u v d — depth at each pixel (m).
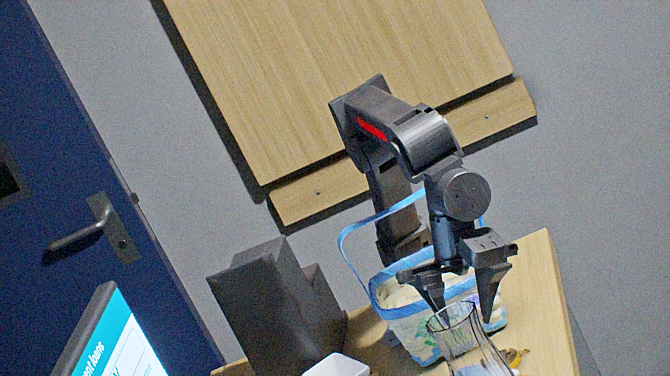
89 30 3.601
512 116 3.577
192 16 3.501
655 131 3.627
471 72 3.513
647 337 3.794
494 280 2.172
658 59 3.572
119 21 3.592
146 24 3.592
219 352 3.718
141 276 3.627
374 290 2.456
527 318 2.417
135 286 3.635
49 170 3.552
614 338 3.798
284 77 3.535
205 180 3.707
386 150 2.361
